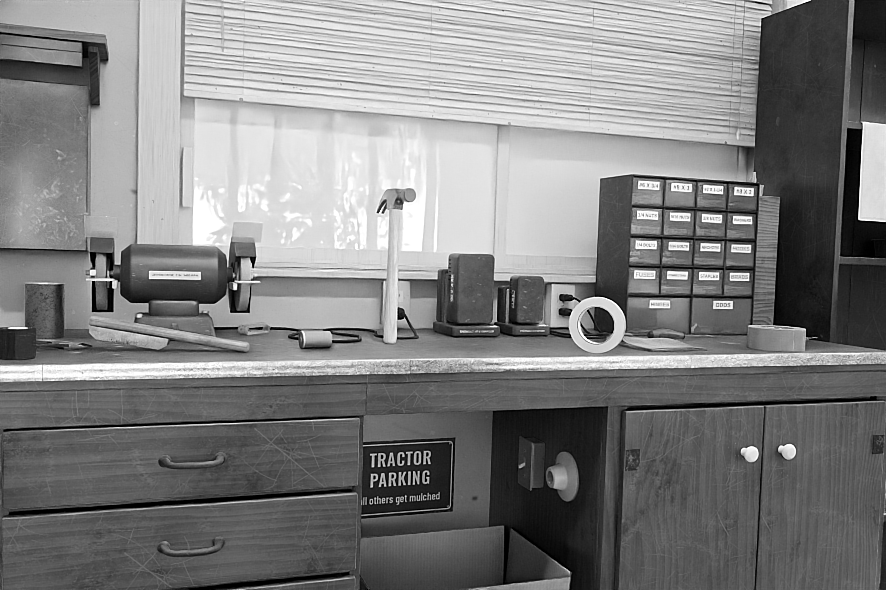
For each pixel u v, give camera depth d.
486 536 2.023
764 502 1.834
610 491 1.720
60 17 1.847
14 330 1.371
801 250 2.289
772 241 2.305
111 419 1.368
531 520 2.031
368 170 2.184
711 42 2.447
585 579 1.784
